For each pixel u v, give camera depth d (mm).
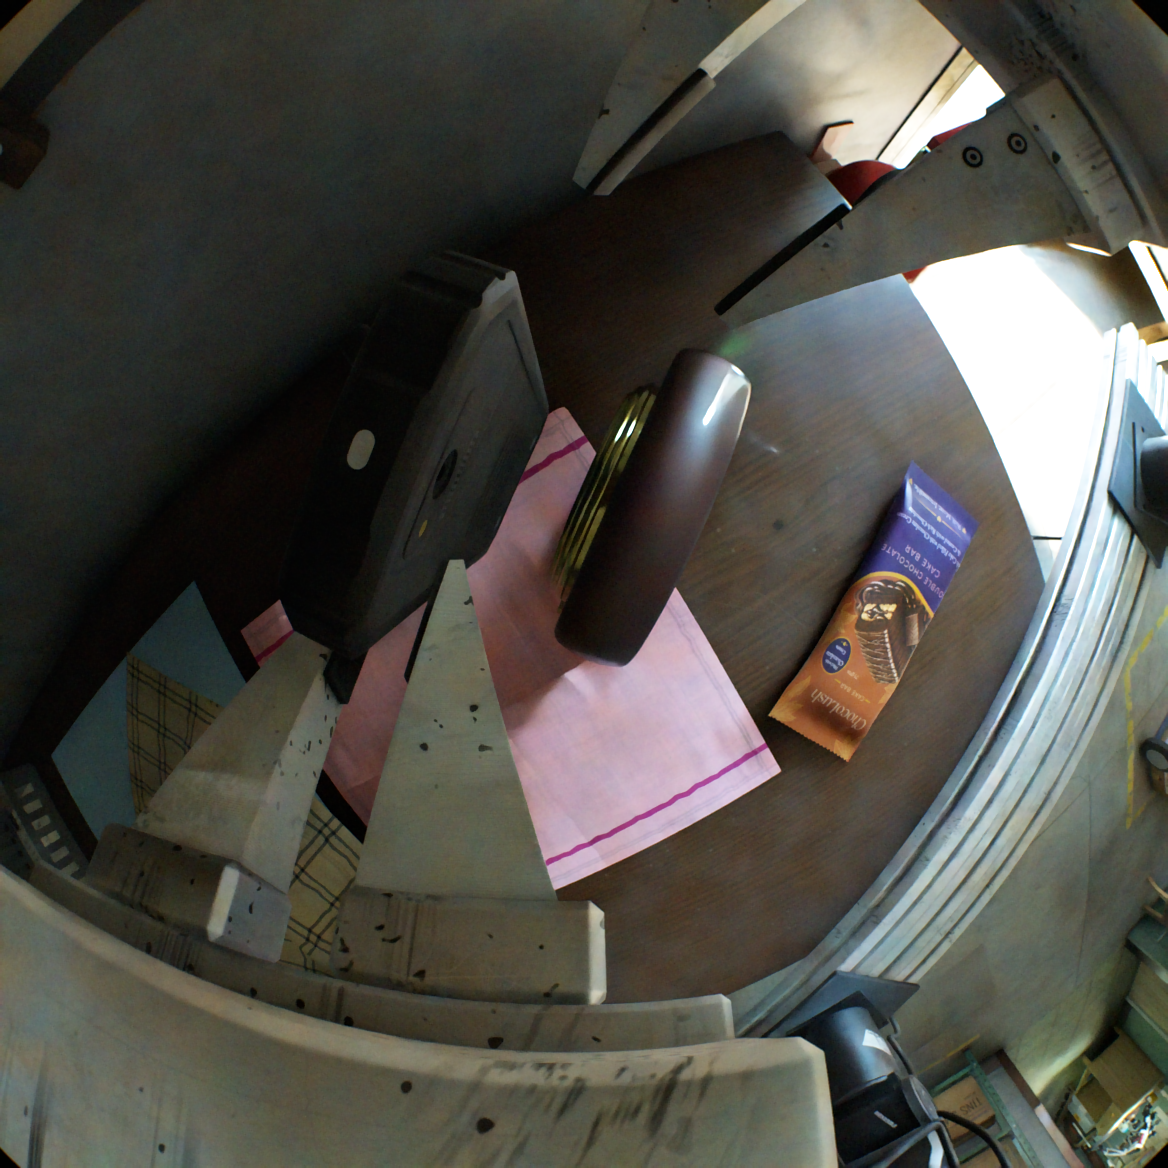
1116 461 234
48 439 165
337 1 76
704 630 306
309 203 175
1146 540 238
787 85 219
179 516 311
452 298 52
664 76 51
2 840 335
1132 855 1090
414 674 76
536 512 301
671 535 136
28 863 386
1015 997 1180
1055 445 960
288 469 304
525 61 149
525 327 74
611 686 310
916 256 56
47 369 132
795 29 158
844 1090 209
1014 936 1134
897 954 288
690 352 148
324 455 54
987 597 296
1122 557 247
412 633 311
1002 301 918
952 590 297
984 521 290
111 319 145
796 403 289
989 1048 1229
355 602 59
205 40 61
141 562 316
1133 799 1061
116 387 184
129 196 99
